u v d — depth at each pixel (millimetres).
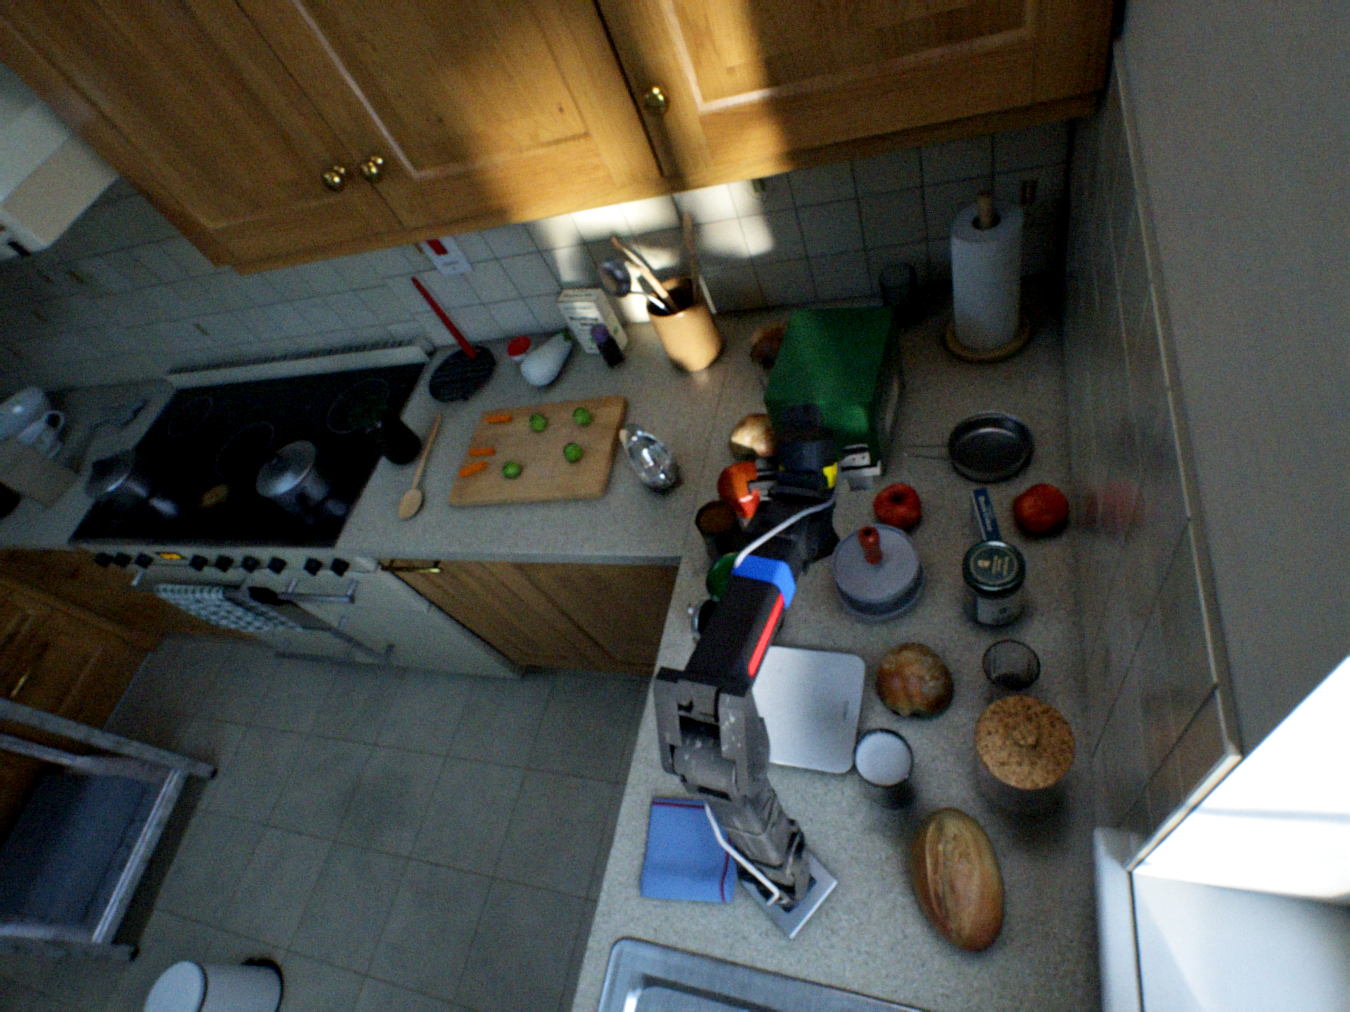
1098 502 837
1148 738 573
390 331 1871
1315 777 380
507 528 1441
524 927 1914
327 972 2026
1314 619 300
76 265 1906
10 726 2538
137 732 2797
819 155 927
